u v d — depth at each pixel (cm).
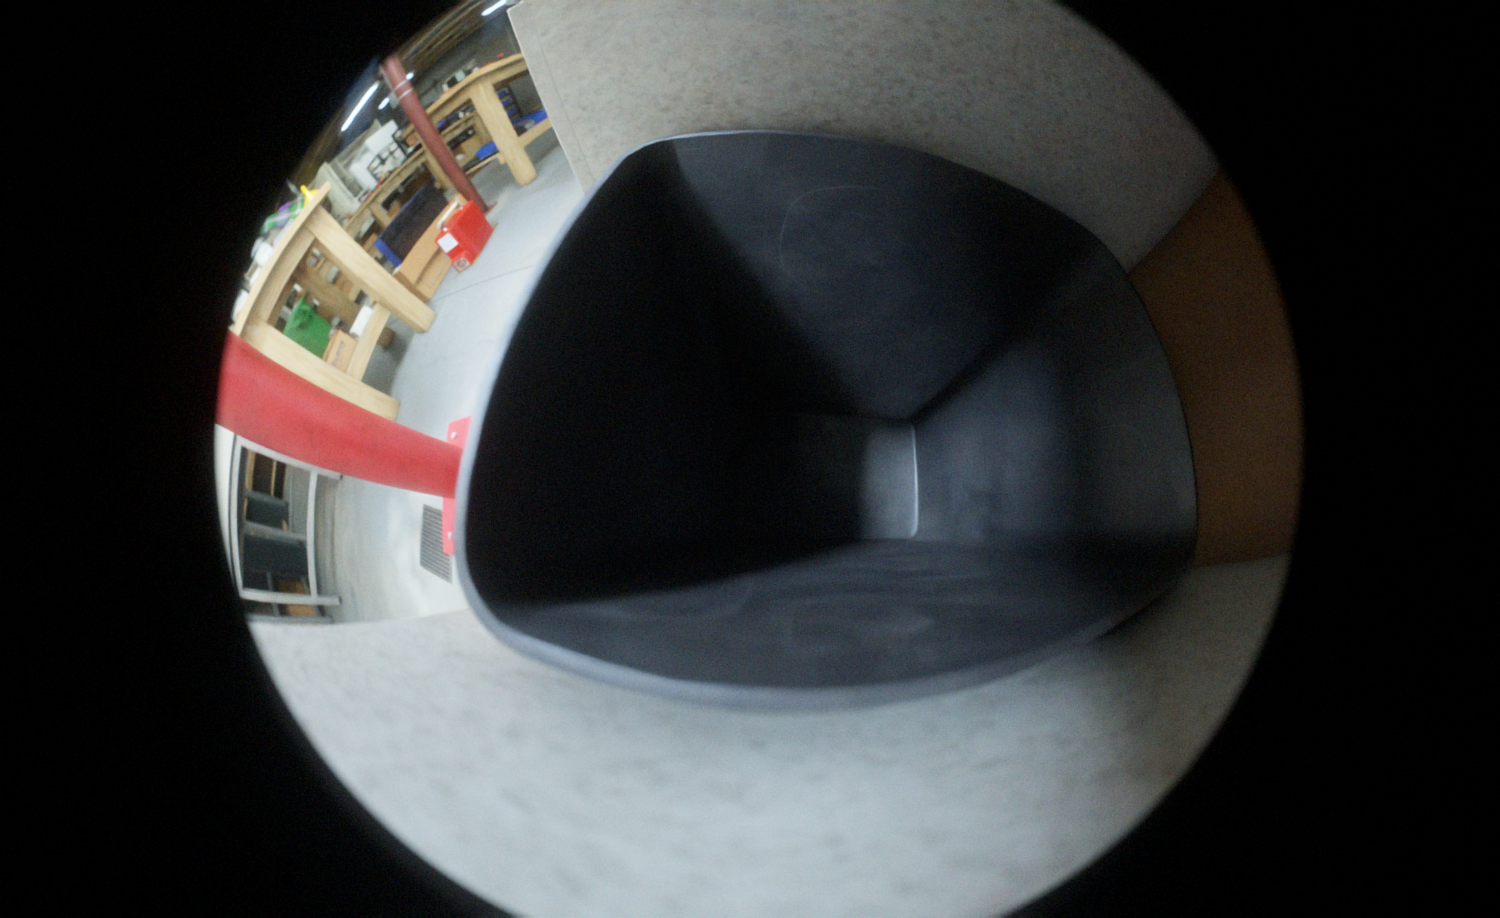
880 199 18.0
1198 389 8.5
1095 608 6.9
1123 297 12.6
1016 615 9.3
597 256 14.0
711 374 44.0
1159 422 10.7
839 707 6.1
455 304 76.7
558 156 111.9
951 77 7.3
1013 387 31.0
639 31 5.4
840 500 56.2
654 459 25.5
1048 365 24.6
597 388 16.3
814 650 8.8
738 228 22.3
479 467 8.3
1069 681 5.8
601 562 15.7
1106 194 9.1
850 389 49.8
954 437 44.9
